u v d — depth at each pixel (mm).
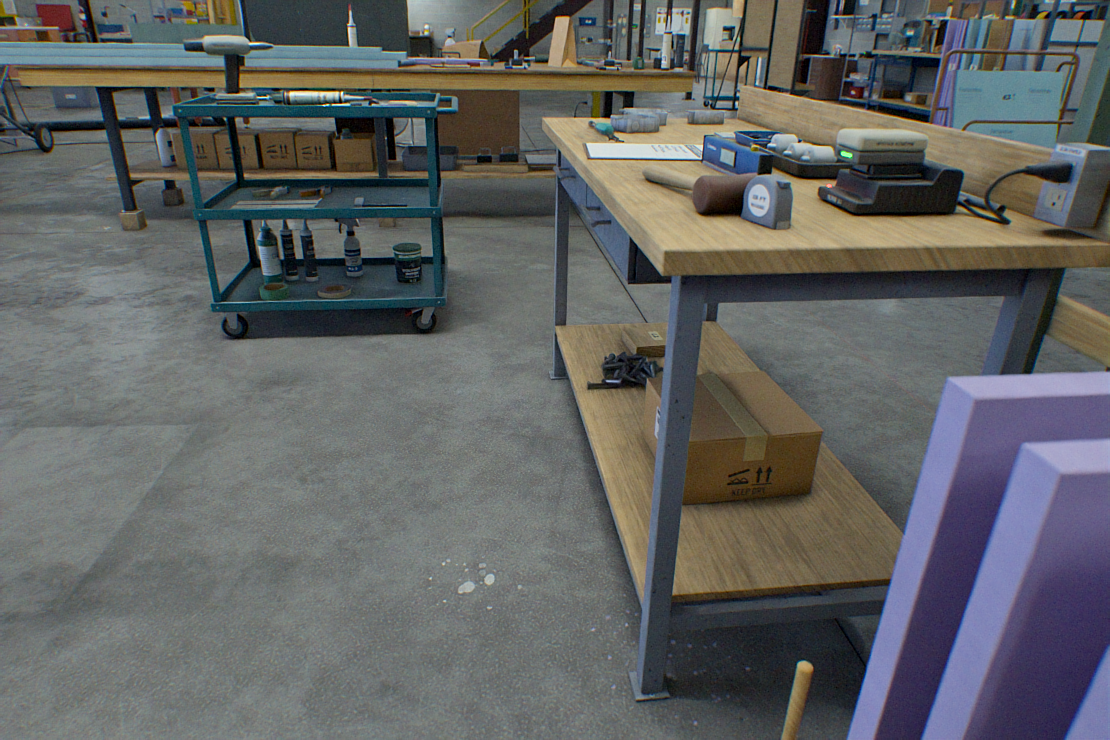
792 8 8689
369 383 2500
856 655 1444
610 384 2047
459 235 4291
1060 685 569
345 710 1306
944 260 982
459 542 1738
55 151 6765
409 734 1264
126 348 2728
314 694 1336
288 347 2764
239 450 2093
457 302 3249
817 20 14443
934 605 665
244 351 2723
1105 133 1187
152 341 2792
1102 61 1153
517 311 3160
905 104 10773
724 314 3174
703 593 1311
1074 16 8198
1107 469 479
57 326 2911
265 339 2830
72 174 5772
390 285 3054
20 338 2795
